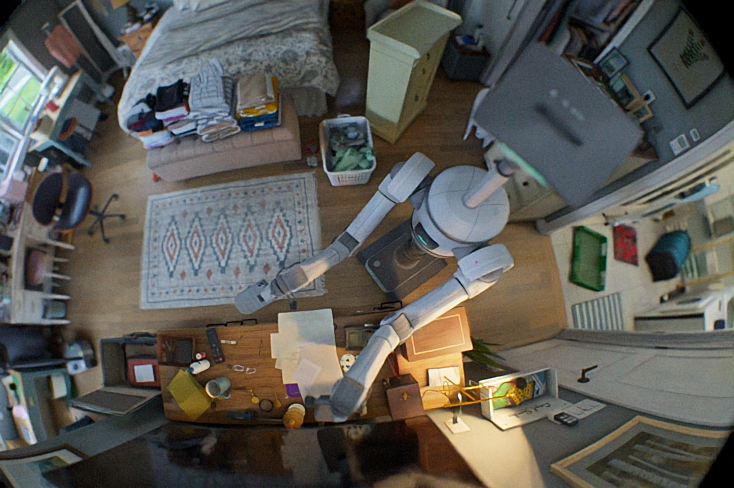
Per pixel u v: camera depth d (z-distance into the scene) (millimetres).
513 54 2033
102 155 2339
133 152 2329
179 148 1799
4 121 1100
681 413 352
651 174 961
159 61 1705
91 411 1011
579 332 1731
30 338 1421
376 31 1310
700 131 541
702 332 658
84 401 877
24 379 1140
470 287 833
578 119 291
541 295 2004
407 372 1086
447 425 903
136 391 1132
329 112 2395
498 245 807
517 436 707
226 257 2067
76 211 1667
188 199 2185
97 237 2114
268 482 429
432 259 1828
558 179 336
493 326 1952
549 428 689
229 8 1808
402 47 1314
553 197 1525
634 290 2001
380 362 716
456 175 816
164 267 2045
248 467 489
